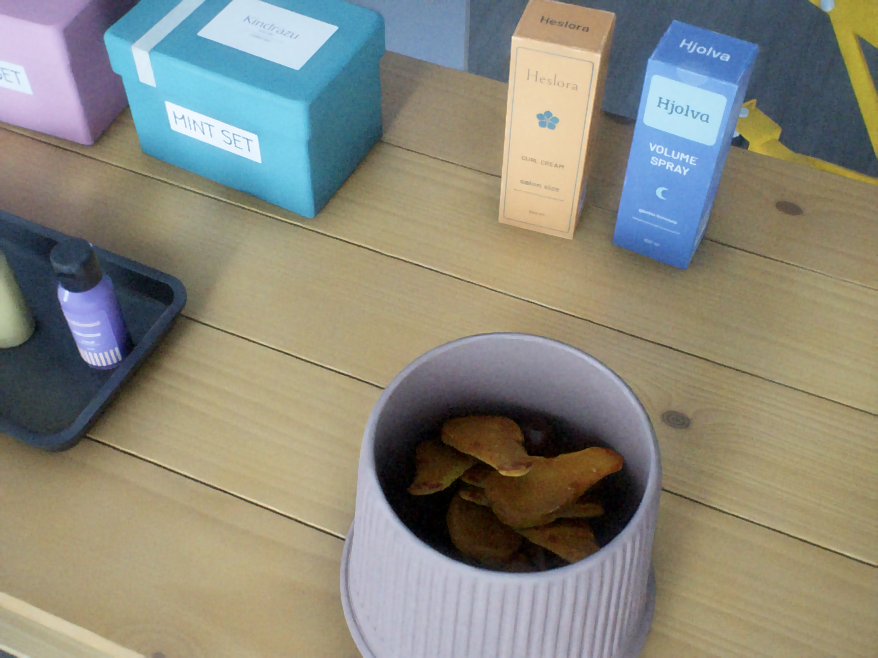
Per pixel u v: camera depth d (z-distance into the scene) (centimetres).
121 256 85.0
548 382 64.9
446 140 98.3
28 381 80.6
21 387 80.3
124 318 80.0
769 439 78.6
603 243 90.5
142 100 91.1
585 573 53.2
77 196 93.3
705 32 77.4
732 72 74.7
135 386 80.9
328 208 92.8
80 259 73.2
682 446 78.1
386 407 59.8
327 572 71.7
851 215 92.8
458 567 52.9
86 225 91.2
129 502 74.8
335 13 88.8
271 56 85.2
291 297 86.5
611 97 221.6
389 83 103.3
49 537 73.1
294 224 91.8
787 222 92.3
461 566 52.9
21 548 72.6
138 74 88.0
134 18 88.1
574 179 85.5
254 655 68.1
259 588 70.9
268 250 89.7
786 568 72.2
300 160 86.8
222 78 83.7
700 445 78.2
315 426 78.8
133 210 92.4
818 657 68.4
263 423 79.0
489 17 238.2
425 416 66.3
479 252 89.8
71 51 89.6
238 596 70.6
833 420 79.7
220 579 71.3
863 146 213.0
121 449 77.6
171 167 95.7
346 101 89.1
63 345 82.7
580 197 88.4
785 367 82.6
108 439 78.0
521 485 61.7
